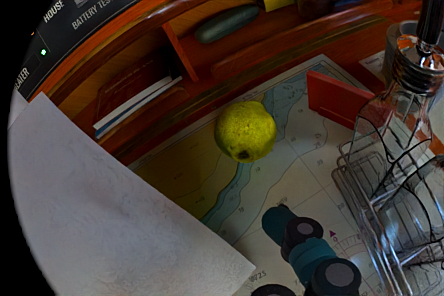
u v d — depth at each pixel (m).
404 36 0.091
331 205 0.231
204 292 0.160
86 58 0.171
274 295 0.066
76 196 0.081
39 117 0.067
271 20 0.451
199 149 0.304
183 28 0.477
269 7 0.470
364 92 0.217
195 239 0.148
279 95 0.325
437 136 0.238
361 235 0.202
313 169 0.257
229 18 0.422
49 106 0.075
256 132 0.233
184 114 0.345
